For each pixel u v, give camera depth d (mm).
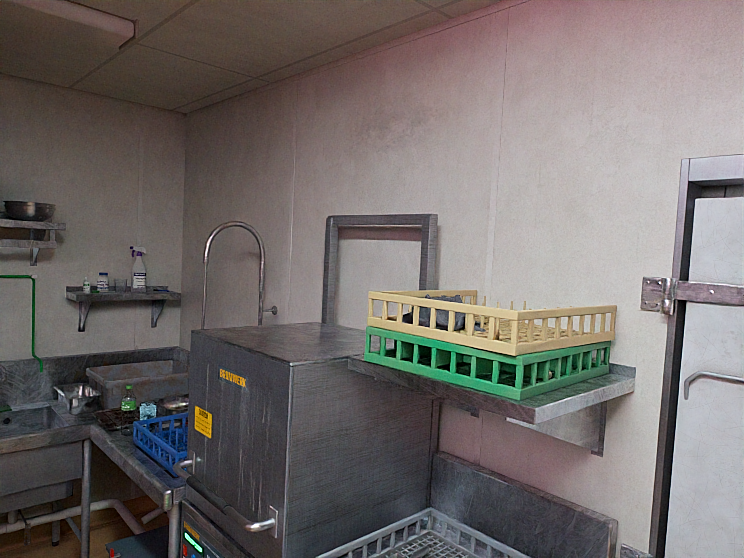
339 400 1650
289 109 2751
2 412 2913
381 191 2257
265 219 2922
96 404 2999
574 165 1638
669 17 1442
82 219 3271
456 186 1968
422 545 1785
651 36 1475
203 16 2070
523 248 1767
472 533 1719
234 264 3173
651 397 1478
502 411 1209
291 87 2737
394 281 2203
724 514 1352
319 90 2566
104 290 3283
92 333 3360
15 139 3009
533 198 1739
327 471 1640
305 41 2268
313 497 1611
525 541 1686
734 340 1335
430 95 2058
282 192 2800
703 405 1386
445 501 1921
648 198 1482
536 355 1237
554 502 1616
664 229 1452
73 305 3274
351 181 2398
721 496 1357
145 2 1973
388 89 2225
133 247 3364
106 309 3404
